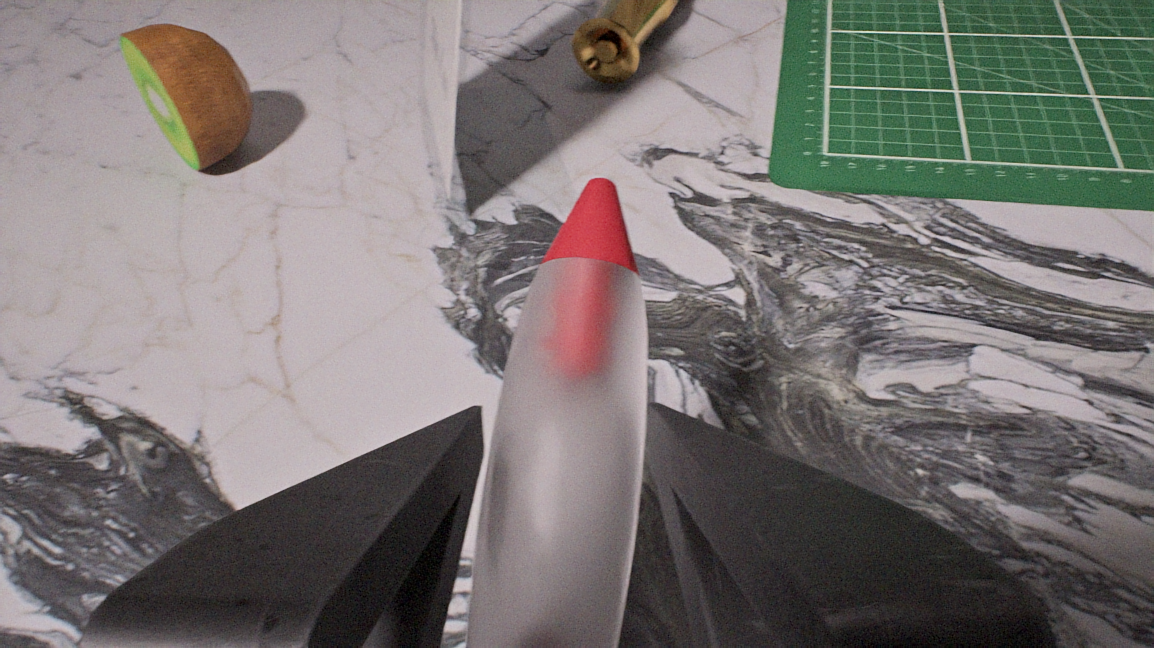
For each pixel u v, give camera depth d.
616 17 0.349
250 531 0.087
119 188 0.335
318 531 0.087
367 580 0.084
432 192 0.315
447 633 0.191
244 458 0.232
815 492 0.097
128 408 0.249
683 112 0.341
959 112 0.320
